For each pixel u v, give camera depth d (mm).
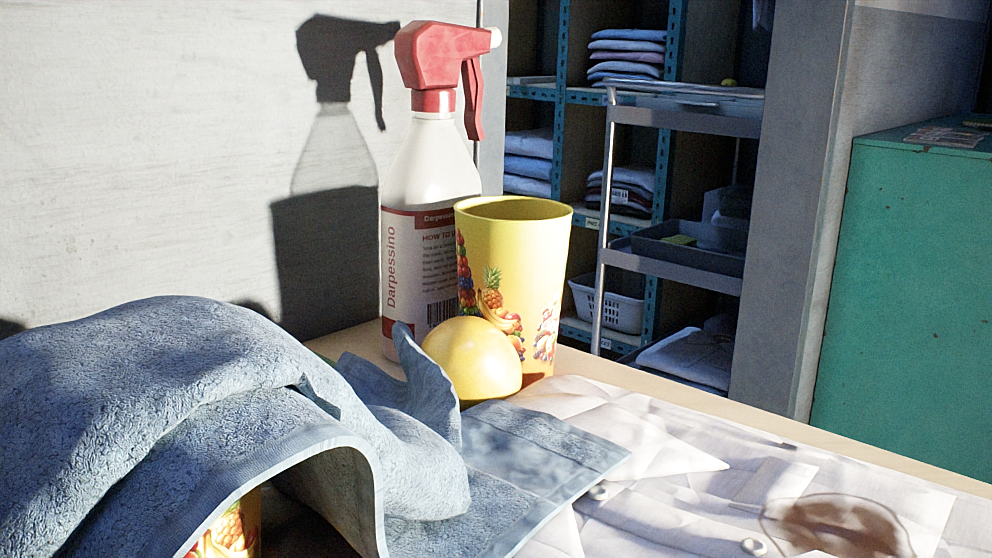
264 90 576
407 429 367
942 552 356
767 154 1535
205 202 560
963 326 1507
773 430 526
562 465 409
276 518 417
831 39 1416
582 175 2672
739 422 535
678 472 425
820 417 1729
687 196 2424
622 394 518
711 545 359
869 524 373
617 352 2536
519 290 535
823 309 1658
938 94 2005
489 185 776
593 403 495
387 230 582
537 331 551
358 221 669
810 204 1501
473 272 541
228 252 582
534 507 374
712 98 2005
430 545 351
